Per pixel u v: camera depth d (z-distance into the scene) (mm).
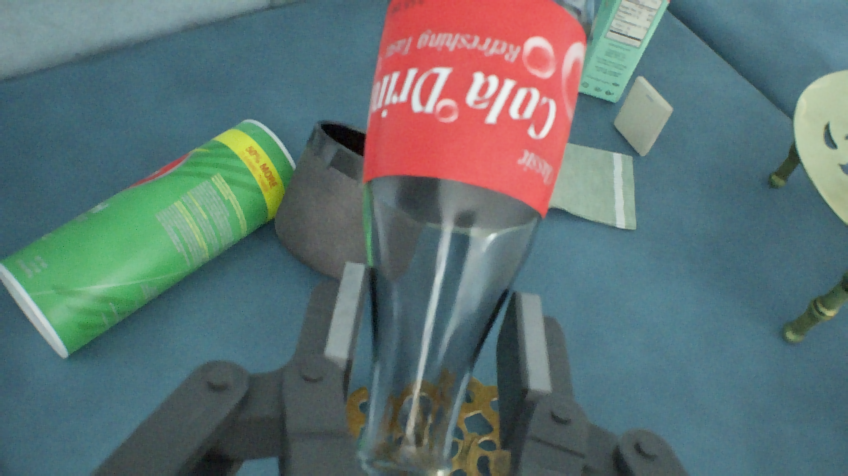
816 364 511
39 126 528
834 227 592
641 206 573
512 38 178
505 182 176
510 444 172
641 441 150
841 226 594
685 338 507
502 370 187
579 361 483
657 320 512
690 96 661
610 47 593
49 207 490
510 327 187
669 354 497
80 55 607
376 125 188
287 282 484
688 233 564
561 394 166
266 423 148
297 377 150
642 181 589
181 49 597
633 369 486
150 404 423
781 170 592
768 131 650
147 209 423
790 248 571
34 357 428
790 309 536
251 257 491
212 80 582
